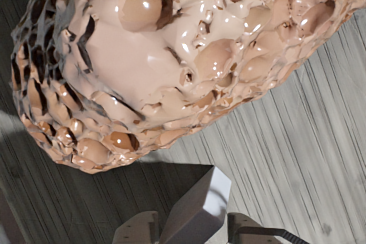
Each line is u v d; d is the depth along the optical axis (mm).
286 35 151
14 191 280
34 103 184
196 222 219
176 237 221
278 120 260
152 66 141
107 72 142
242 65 149
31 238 284
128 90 142
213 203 227
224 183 256
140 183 273
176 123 159
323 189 264
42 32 177
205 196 228
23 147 275
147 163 270
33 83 183
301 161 263
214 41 141
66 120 177
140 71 141
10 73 269
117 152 182
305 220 268
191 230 220
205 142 265
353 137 258
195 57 139
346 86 254
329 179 263
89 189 276
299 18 149
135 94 142
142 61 141
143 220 234
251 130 262
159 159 269
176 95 147
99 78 144
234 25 139
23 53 188
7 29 265
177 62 141
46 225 282
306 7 150
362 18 248
